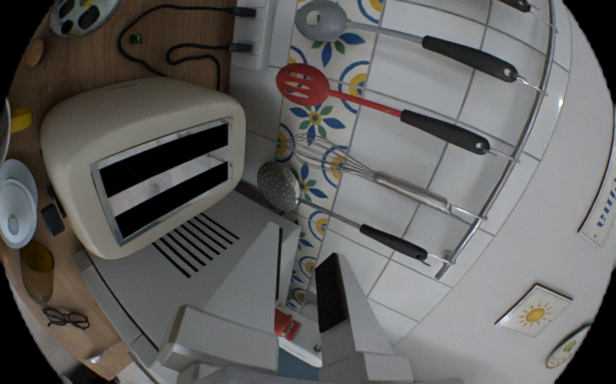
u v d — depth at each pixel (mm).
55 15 80
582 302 255
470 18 242
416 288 473
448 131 273
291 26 377
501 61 206
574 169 236
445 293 440
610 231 188
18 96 129
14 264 160
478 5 226
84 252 304
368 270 519
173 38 337
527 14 187
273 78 440
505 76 211
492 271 378
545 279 316
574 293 273
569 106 211
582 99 188
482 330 434
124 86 263
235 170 354
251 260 72
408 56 312
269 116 482
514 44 224
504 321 385
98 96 221
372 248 489
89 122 167
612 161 162
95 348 365
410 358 596
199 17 356
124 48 271
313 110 427
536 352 359
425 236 416
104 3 129
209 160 296
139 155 259
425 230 412
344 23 278
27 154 184
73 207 157
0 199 106
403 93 340
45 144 161
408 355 594
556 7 136
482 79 271
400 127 364
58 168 142
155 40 310
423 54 300
